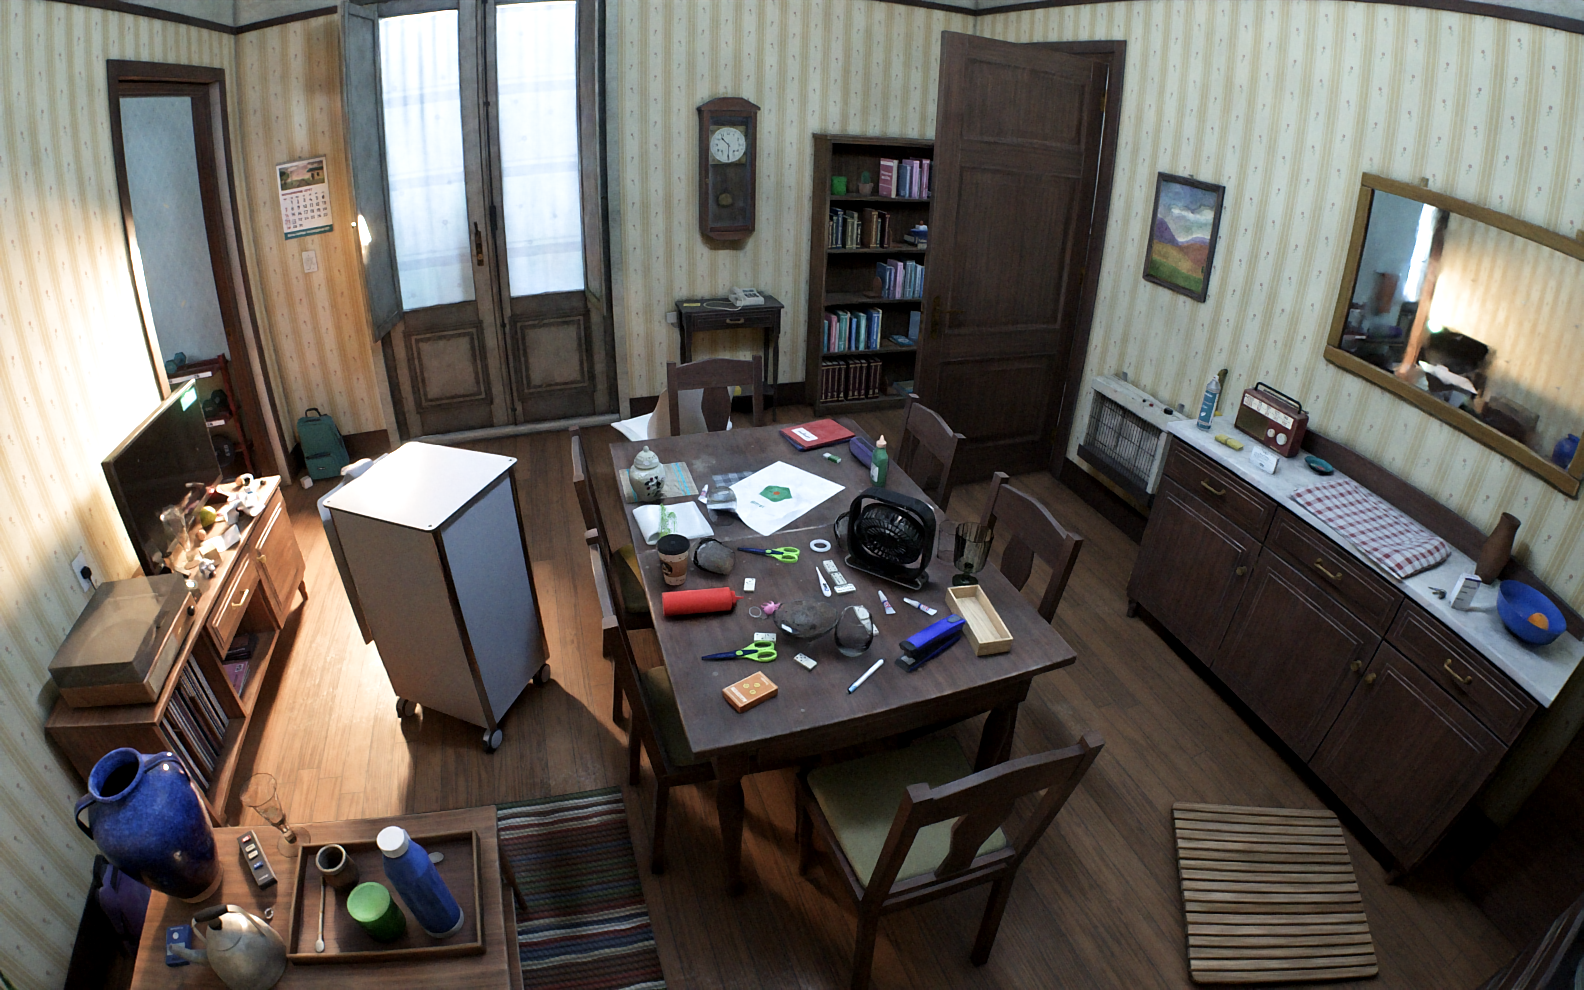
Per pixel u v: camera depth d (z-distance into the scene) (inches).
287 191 122.89
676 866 72.64
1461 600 55.53
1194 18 92.56
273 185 121.18
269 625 91.03
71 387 62.49
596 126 124.79
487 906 49.67
